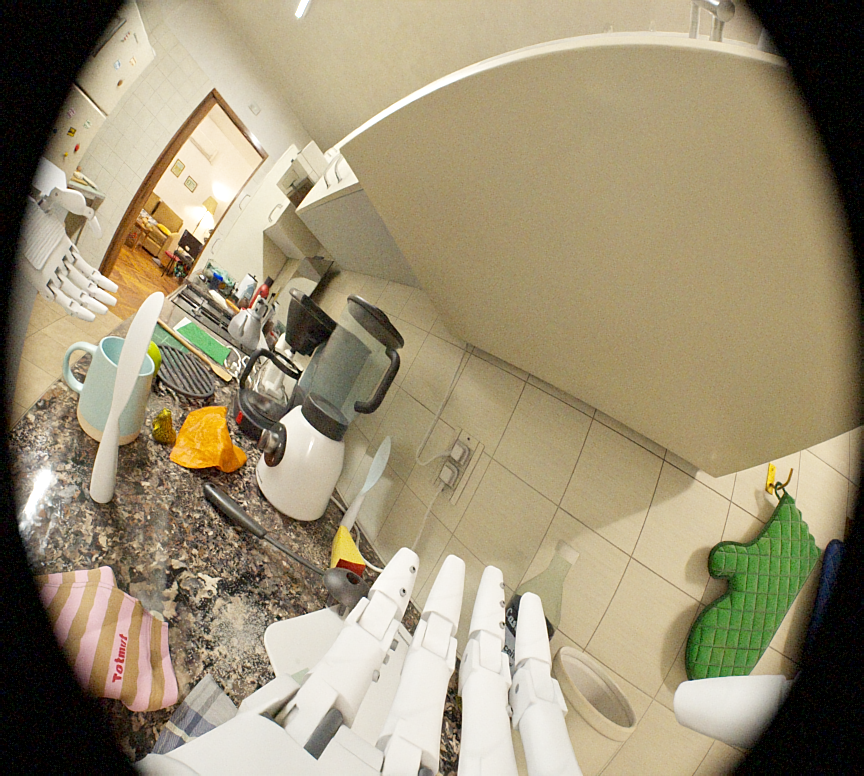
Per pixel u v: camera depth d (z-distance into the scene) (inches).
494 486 16.31
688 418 7.51
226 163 136.14
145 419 8.28
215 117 104.90
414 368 24.00
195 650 3.85
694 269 3.92
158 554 4.95
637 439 12.50
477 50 30.12
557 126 4.13
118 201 31.23
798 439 2.79
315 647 7.18
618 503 11.86
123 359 4.25
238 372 23.30
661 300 5.40
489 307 13.49
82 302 4.36
